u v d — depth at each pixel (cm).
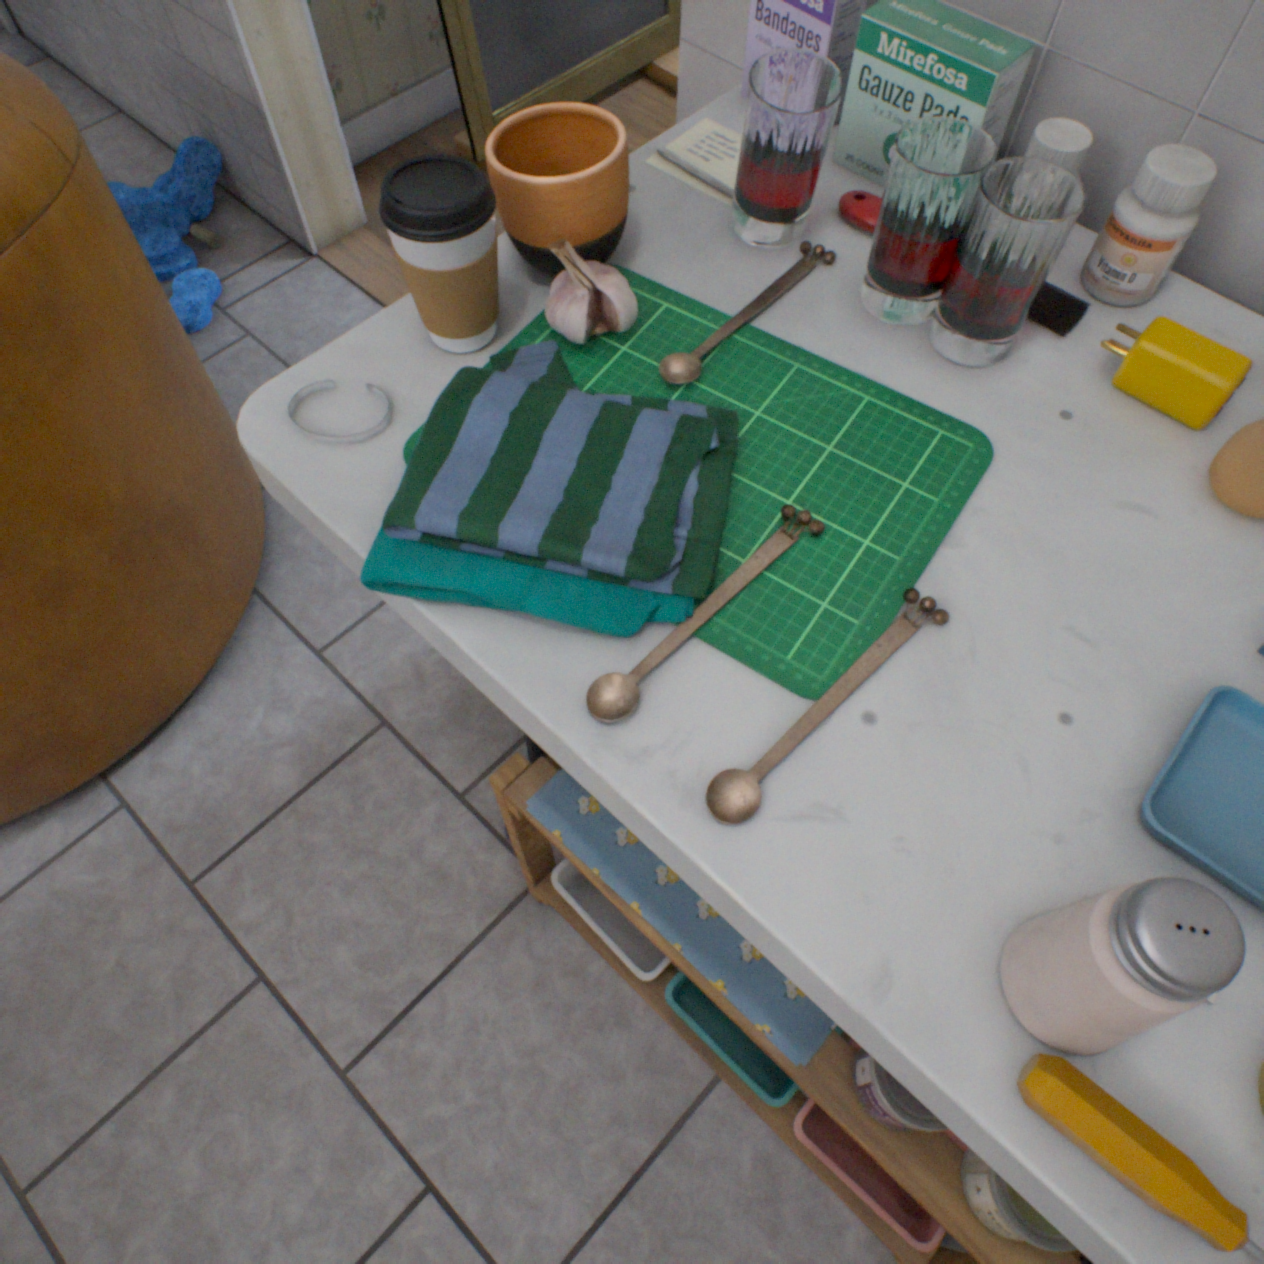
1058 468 55.3
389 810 121.5
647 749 46.2
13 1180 100.6
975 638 49.4
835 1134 94.9
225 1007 109.5
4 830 120.2
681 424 54.5
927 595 50.8
